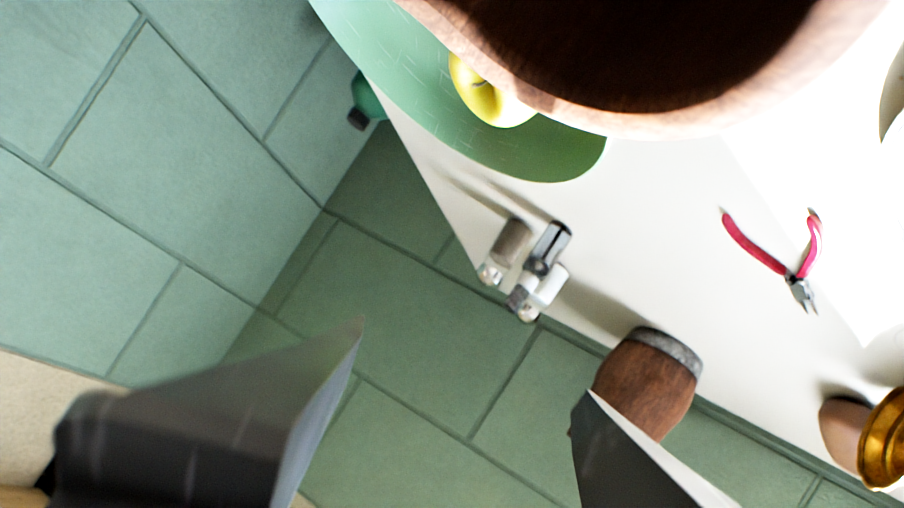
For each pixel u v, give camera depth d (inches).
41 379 35.34
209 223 39.15
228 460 3.11
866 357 19.97
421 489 39.61
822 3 3.44
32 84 27.64
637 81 5.14
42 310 33.31
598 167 19.06
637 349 28.88
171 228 37.12
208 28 32.74
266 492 3.32
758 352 24.63
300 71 38.82
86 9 27.84
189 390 3.26
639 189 18.82
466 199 28.30
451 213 31.37
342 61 41.10
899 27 9.87
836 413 22.98
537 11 5.38
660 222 19.88
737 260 19.22
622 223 21.48
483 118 14.68
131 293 37.19
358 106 35.42
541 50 5.38
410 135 25.40
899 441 21.15
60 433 2.95
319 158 43.88
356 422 41.98
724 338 25.36
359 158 46.66
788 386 25.99
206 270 40.87
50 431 37.58
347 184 46.47
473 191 26.91
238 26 34.02
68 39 27.87
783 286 19.02
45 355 34.77
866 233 14.67
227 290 43.26
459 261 42.35
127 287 36.76
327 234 46.01
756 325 22.55
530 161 16.44
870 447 21.62
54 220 31.42
